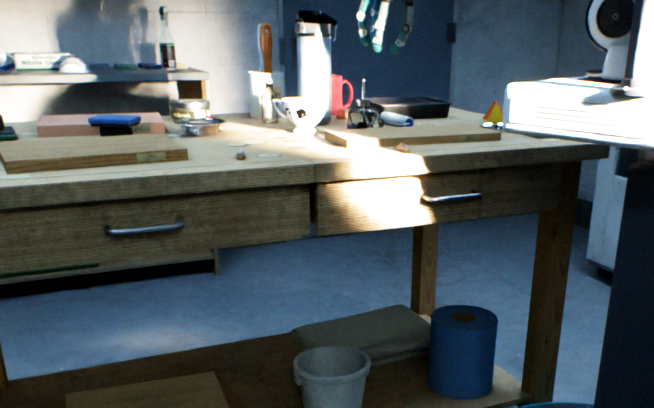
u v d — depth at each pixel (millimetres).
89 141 1367
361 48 3702
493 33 4000
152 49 3279
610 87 1093
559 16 4145
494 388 1891
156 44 3278
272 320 2899
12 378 2409
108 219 1222
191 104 1761
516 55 4112
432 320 1822
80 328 2796
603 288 3304
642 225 1185
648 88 1058
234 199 1305
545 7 4084
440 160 1428
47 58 2954
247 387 1875
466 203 1527
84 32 3138
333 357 1768
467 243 3926
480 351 1792
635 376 1268
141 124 1593
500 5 3958
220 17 3356
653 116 1056
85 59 3176
